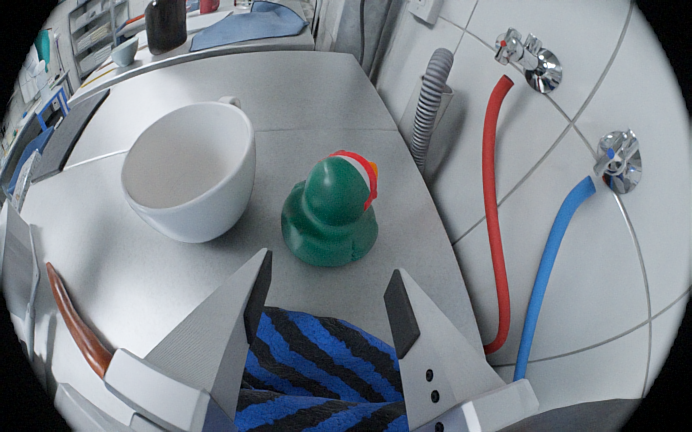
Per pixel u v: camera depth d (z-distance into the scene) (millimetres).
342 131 259
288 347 111
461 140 295
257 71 310
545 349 153
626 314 65
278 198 197
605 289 98
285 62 339
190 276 145
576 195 110
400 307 75
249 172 134
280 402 81
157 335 112
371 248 174
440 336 55
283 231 161
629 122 66
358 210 140
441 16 265
